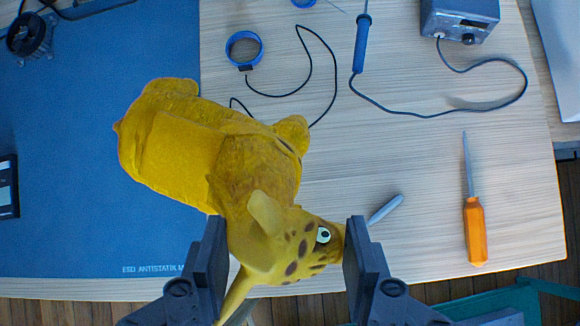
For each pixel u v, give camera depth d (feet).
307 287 1.902
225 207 0.616
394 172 1.951
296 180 0.788
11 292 2.023
